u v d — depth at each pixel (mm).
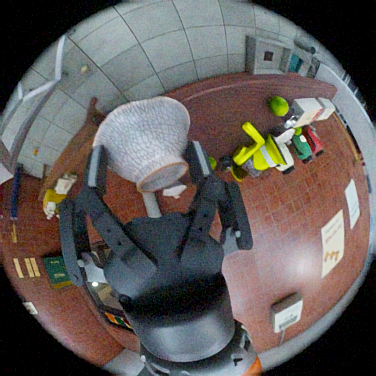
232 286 487
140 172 96
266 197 530
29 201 566
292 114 221
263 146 344
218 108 226
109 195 755
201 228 73
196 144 104
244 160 394
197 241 66
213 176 95
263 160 357
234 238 88
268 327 319
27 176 567
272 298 400
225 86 170
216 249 75
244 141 421
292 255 433
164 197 654
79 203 62
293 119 251
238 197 95
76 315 415
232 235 85
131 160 90
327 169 428
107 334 513
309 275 354
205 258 70
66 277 633
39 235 593
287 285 394
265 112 266
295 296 323
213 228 570
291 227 467
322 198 424
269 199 524
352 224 263
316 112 193
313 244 399
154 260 61
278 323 254
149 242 65
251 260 494
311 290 305
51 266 526
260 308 402
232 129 322
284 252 452
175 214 77
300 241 434
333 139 412
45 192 621
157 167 91
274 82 153
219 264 71
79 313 478
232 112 248
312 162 472
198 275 65
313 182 459
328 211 395
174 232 72
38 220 647
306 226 438
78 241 54
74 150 519
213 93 182
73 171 667
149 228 68
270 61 488
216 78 728
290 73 567
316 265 353
